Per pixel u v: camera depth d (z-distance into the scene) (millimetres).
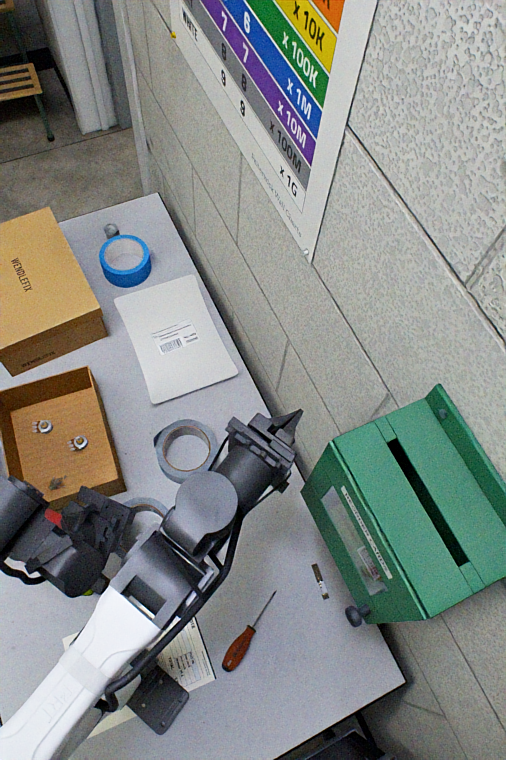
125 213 1260
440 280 458
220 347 1117
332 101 502
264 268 862
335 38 463
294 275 756
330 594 946
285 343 904
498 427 459
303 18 496
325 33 473
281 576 954
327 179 565
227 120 764
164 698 856
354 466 504
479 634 637
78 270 1056
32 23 2400
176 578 537
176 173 1158
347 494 517
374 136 468
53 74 2580
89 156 2382
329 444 513
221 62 707
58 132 2429
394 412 528
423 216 447
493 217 377
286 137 616
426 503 620
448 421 513
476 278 416
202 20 714
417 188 441
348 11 434
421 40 377
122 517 749
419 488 622
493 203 372
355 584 610
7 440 961
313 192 605
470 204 392
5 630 891
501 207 367
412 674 932
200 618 918
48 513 686
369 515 487
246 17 597
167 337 1110
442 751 937
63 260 1063
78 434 1032
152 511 978
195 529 494
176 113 992
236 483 579
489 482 487
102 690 498
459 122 373
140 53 1068
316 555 972
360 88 461
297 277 749
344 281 623
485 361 443
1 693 855
